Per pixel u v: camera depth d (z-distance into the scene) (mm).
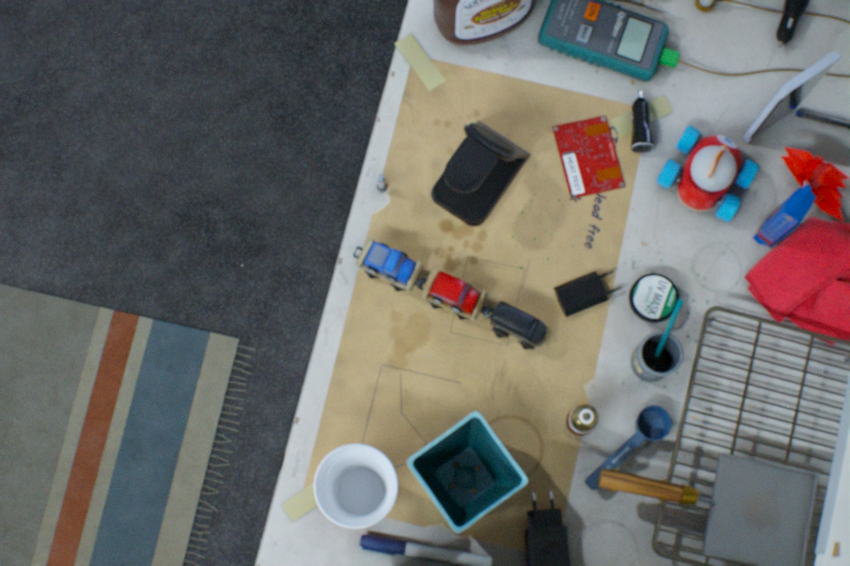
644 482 1250
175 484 2088
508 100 1413
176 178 2201
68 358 2130
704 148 1330
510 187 1391
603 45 1400
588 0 1411
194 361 2131
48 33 2255
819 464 1333
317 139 2218
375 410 1339
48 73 2239
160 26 2260
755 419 1343
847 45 1433
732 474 1293
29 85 2234
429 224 1382
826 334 1347
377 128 1405
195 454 2099
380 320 1359
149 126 2220
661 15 1438
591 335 1358
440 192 1378
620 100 1415
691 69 1424
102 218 2185
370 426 1336
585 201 1389
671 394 1347
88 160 2206
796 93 1298
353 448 1228
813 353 1358
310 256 2175
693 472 1330
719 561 1311
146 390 2120
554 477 1326
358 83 2241
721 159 1313
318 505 1211
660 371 1348
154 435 2105
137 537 2069
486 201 1376
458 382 1346
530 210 1386
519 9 1376
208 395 2119
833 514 849
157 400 2117
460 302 1321
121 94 2232
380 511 1234
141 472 2091
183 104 2229
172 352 2134
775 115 1348
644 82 1420
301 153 2213
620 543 1314
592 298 1352
